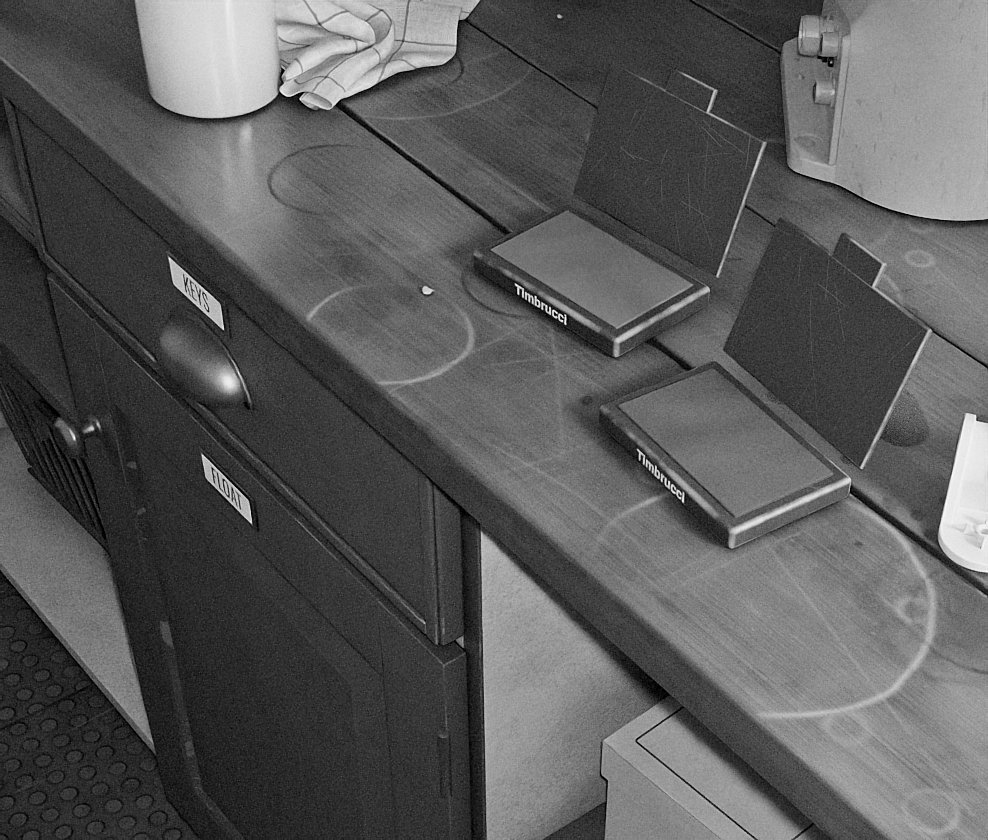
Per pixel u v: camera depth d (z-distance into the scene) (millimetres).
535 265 952
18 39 1121
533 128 1077
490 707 1095
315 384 1017
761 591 807
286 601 1233
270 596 1249
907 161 1014
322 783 1345
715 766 1118
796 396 869
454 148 1057
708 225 944
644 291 940
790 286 865
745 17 1189
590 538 826
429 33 1136
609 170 978
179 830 1852
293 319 940
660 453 851
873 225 1022
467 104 1093
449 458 870
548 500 843
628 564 815
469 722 1115
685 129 940
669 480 844
